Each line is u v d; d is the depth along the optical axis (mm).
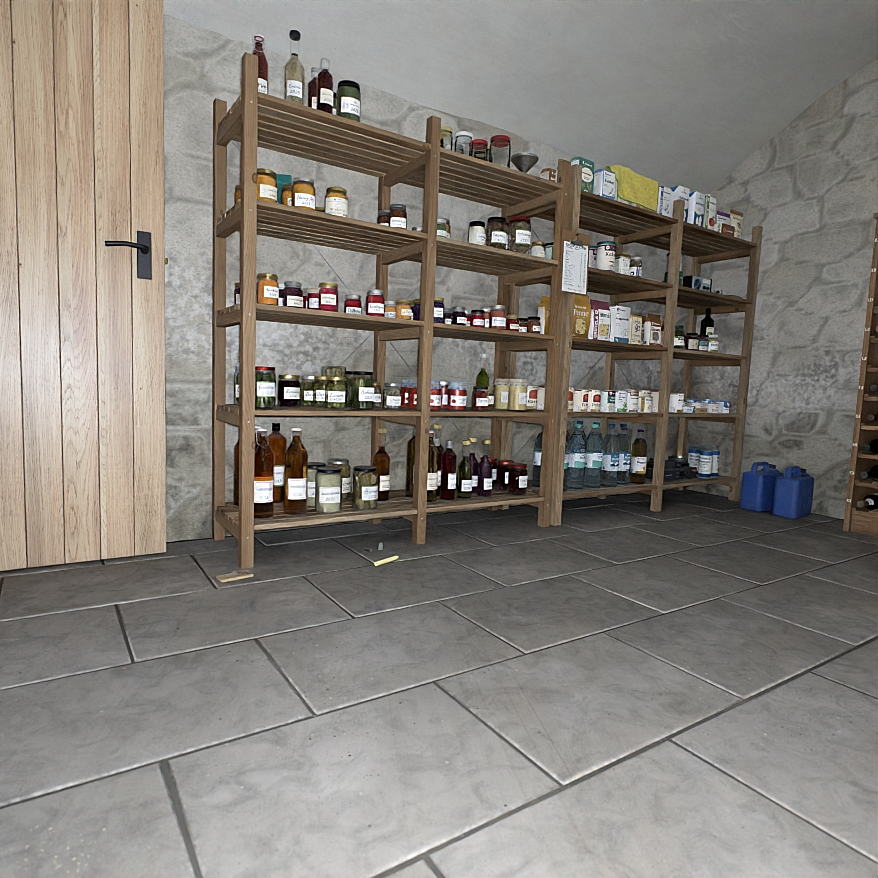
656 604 1779
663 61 2754
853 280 3094
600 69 2708
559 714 1158
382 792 920
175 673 1258
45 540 1867
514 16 2378
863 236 3054
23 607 1566
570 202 2611
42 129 1757
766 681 1326
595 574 2044
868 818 906
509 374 2978
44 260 1792
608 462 2982
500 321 2480
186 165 2123
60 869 754
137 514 2006
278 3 2112
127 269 1915
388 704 1171
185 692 1184
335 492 2172
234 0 2064
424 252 2231
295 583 1835
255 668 1294
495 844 825
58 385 1844
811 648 1510
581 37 2535
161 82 1914
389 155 2260
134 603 1624
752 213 3524
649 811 902
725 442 3693
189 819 848
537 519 2858
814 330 3252
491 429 2994
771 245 3435
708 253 3629
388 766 982
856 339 3086
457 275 2807
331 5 2167
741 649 1488
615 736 1092
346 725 1094
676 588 1934
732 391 3645
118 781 921
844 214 3121
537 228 3053
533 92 2729
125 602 1635
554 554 2270
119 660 1304
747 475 3287
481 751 1033
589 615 1672
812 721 1173
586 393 2831
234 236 2244
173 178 2106
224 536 2279
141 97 1887
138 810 861
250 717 1107
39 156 1759
